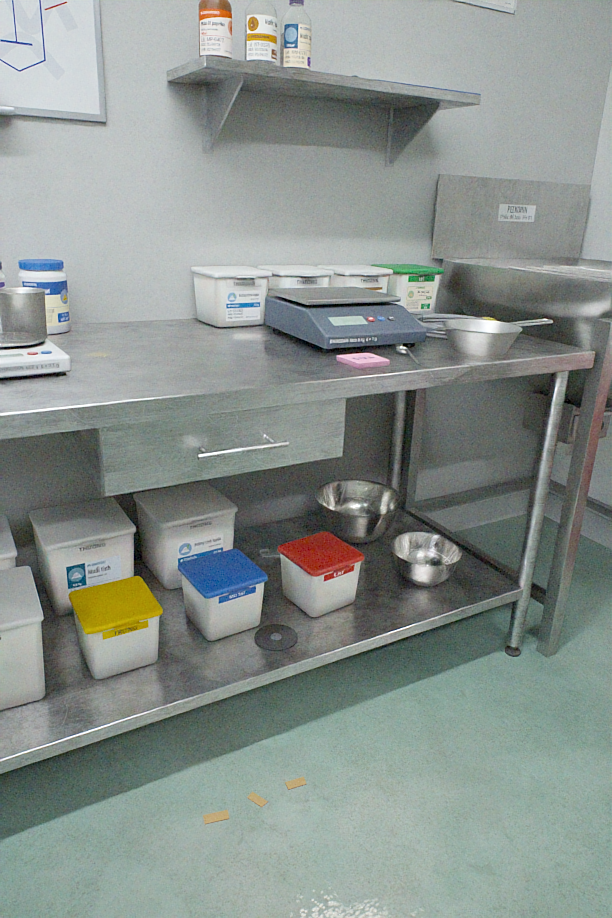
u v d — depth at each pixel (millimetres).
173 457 1146
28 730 1247
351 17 1748
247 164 1736
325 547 1670
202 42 1470
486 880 1240
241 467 1219
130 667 1408
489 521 2655
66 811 1344
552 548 2471
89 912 1158
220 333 1602
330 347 1421
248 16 1481
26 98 1444
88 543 1538
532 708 1673
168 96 1592
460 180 2029
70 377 1170
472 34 1937
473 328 1592
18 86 1430
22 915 1148
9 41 1398
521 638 1850
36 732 1243
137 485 1130
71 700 1325
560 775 1478
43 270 1467
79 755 1479
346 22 1745
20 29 1401
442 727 1601
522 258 2257
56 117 1484
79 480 1784
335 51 1755
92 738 1259
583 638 1957
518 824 1356
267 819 1345
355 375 1263
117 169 1588
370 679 1752
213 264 1776
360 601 1693
